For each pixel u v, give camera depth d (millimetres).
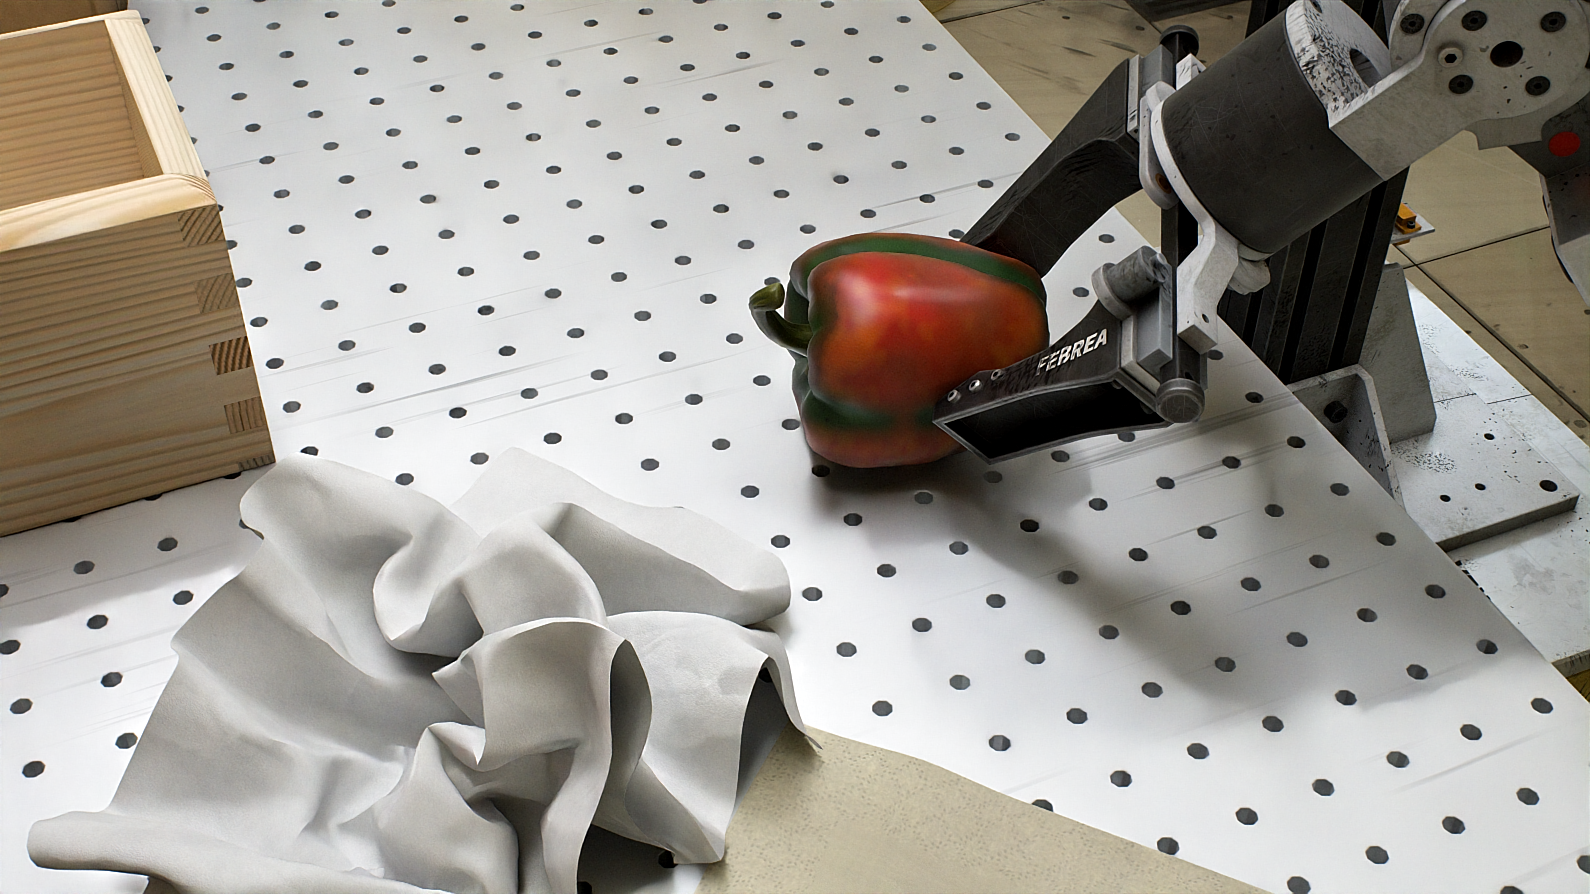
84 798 556
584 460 660
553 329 711
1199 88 570
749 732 575
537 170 784
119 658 594
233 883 468
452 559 578
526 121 810
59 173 680
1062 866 540
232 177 779
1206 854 545
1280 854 545
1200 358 557
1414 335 1005
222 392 631
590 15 873
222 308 611
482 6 877
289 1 879
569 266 739
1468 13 506
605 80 834
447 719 569
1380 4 847
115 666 591
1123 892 534
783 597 597
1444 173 2096
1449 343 1137
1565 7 501
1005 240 662
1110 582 621
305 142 797
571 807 489
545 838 498
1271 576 624
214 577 619
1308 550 632
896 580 621
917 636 603
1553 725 580
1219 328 715
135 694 584
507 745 490
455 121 815
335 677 549
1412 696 588
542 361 698
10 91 655
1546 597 990
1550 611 983
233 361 625
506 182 778
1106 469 659
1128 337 554
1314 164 550
